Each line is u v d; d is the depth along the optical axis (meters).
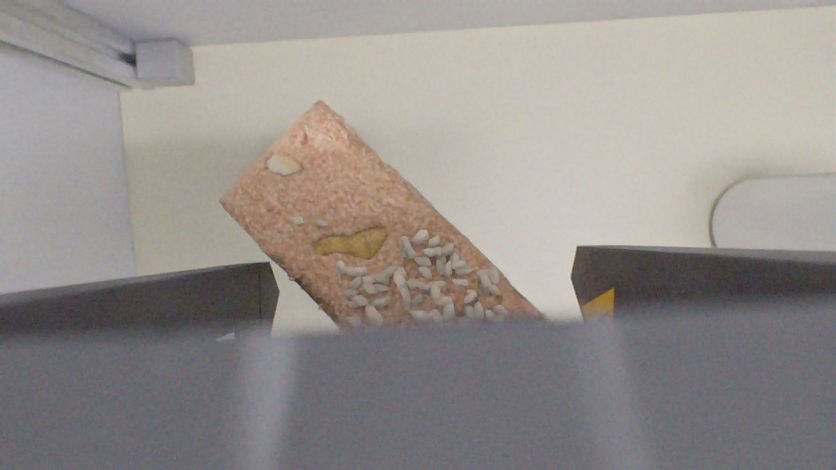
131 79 0.372
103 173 0.384
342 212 0.101
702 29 0.384
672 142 0.392
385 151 0.402
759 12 0.382
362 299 0.099
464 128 0.398
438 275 0.099
